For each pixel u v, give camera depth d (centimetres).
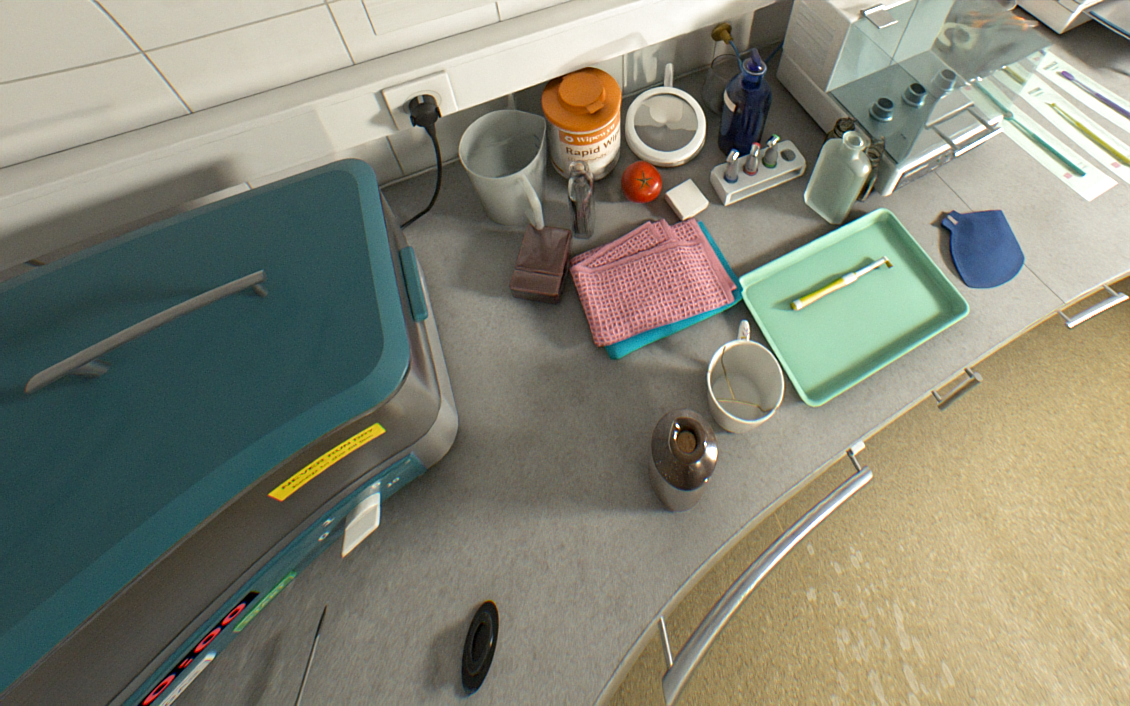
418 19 39.2
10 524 47.9
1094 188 95.6
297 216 61.9
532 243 85.0
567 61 89.8
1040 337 161.5
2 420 51.6
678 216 91.7
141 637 51.8
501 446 69.0
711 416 71.4
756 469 67.5
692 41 109.2
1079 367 157.7
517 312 81.0
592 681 59.0
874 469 139.3
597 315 77.6
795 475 67.2
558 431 70.2
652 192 90.6
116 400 50.9
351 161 67.9
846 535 132.1
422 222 91.1
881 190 92.7
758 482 66.7
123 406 50.6
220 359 51.8
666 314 78.2
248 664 61.9
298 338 52.7
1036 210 92.5
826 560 129.8
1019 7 130.2
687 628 123.8
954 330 78.9
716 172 93.7
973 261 85.2
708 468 58.1
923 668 125.1
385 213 67.6
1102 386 155.7
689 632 123.6
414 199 94.0
